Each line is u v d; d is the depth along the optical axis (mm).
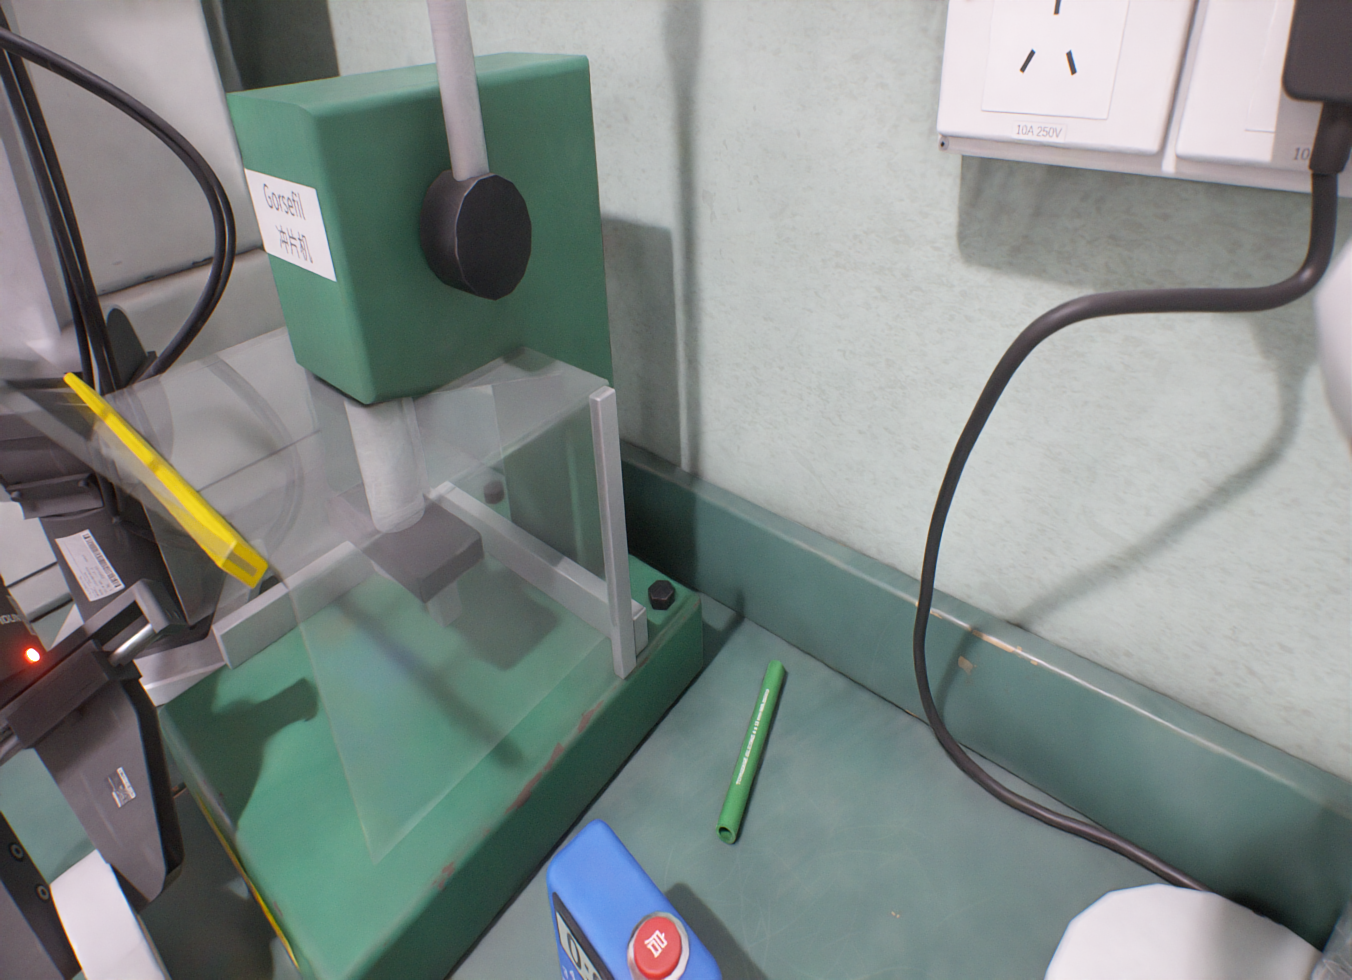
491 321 361
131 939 287
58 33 502
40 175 390
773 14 377
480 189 306
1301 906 331
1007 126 282
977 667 404
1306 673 316
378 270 307
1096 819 386
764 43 386
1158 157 262
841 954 343
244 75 806
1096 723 368
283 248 323
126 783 305
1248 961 315
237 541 228
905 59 342
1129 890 345
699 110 427
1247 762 327
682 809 405
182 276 587
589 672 414
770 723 448
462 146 302
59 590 557
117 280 560
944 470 399
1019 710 395
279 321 645
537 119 357
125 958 285
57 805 424
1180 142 249
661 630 438
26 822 417
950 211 351
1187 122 246
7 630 300
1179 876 356
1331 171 215
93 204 538
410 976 319
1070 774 387
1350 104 206
